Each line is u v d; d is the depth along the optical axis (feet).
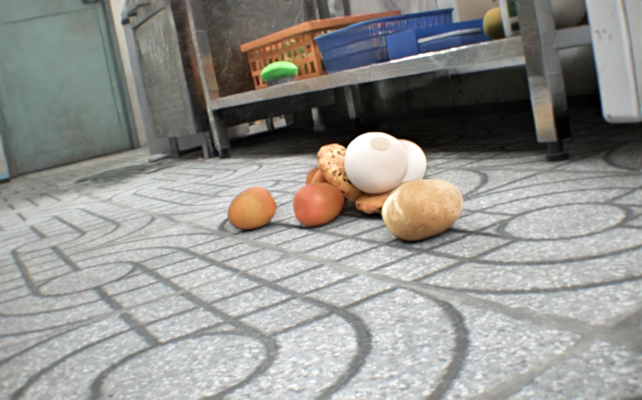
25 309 2.366
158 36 7.685
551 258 1.803
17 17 12.880
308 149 6.267
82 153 13.686
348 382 1.315
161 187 5.557
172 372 1.534
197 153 8.774
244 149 7.820
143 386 1.479
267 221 3.020
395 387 1.252
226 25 7.425
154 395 1.420
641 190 2.313
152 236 3.362
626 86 2.567
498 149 3.964
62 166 13.442
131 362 1.645
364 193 2.900
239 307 1.937
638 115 2.564
